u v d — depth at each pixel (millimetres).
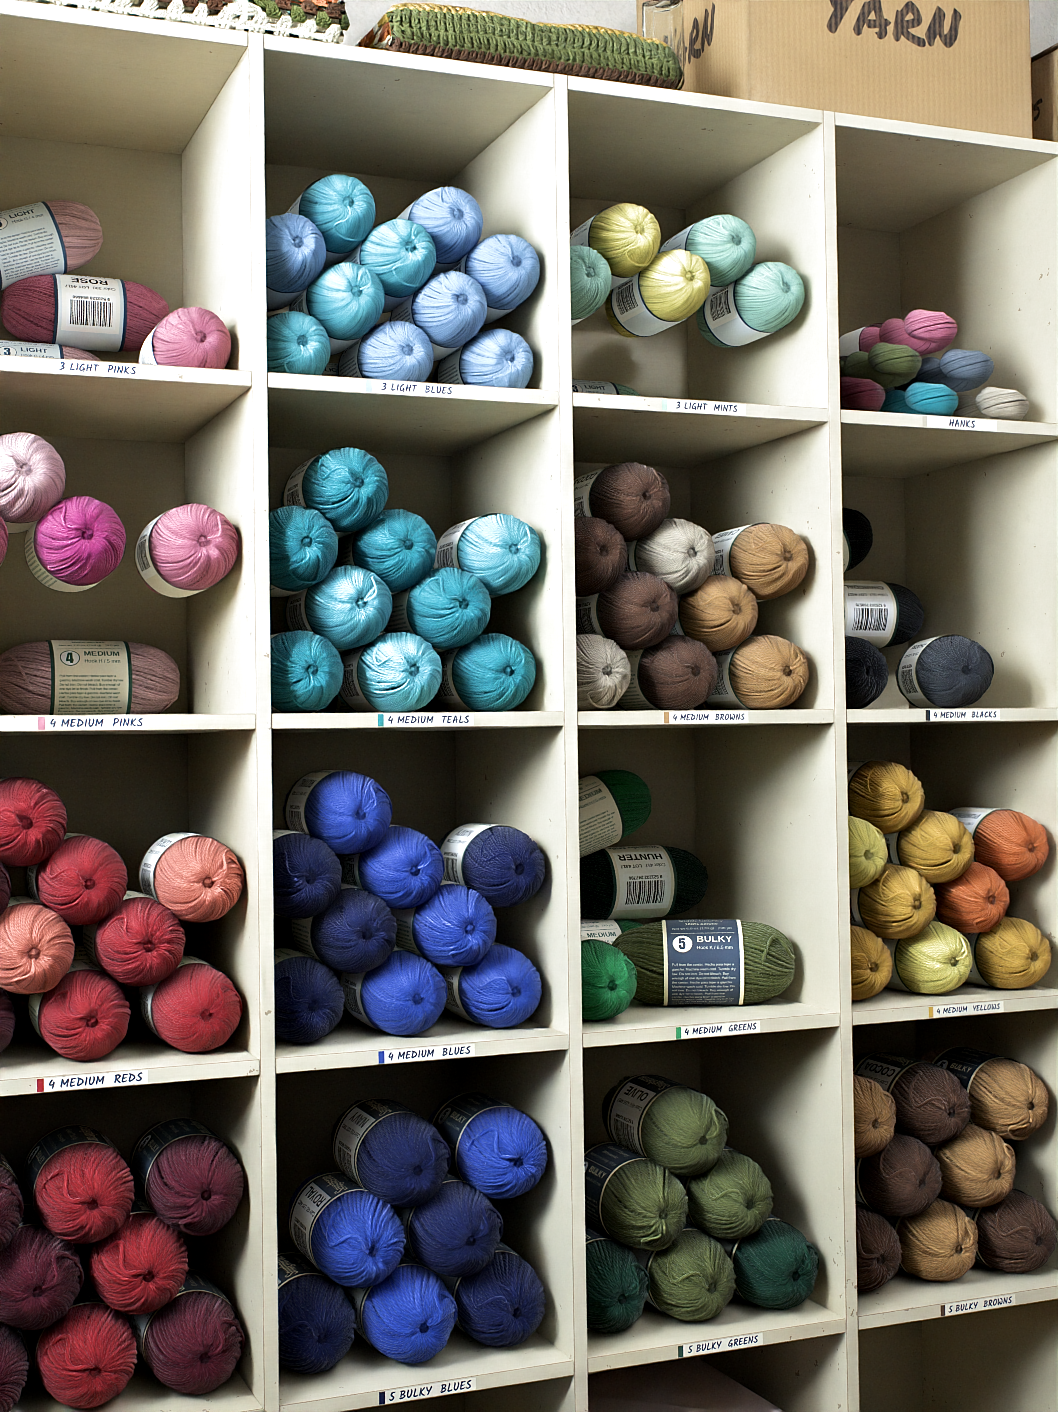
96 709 2008
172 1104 2110
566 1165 1929
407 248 1897
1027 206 2257
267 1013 1799
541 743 1988
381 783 2217
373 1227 1861
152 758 2113
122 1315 1826
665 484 2018
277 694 1858
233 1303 1913
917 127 2119
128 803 2101
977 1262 2248
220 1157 1829
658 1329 2009
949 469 2414
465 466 2213
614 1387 2188
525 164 2024
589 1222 2074
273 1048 1800
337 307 1875
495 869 1926
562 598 1932
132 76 1895
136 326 2041
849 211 2416
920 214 2435
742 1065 2261
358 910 1864
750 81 2082
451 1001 2000
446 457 2260
